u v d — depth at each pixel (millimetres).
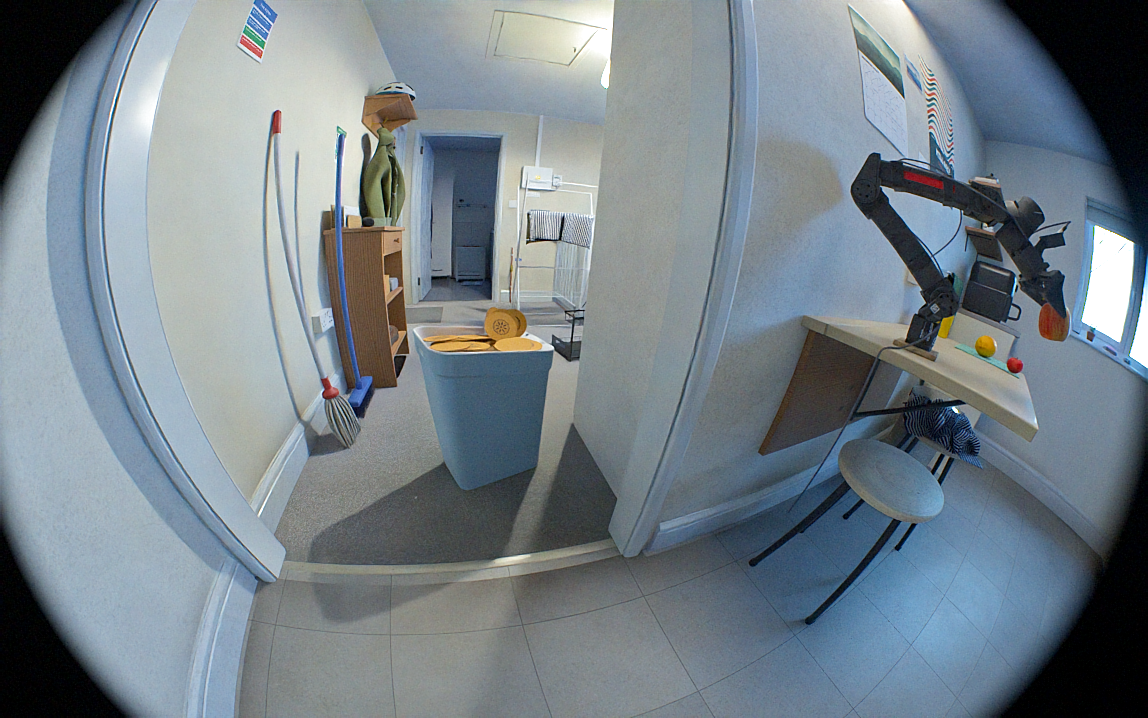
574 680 430
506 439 968
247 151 520
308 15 423
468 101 2328
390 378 1546
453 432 847
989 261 906
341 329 1366
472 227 4809
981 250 863
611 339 999
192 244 417
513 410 931
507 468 1032
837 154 418
